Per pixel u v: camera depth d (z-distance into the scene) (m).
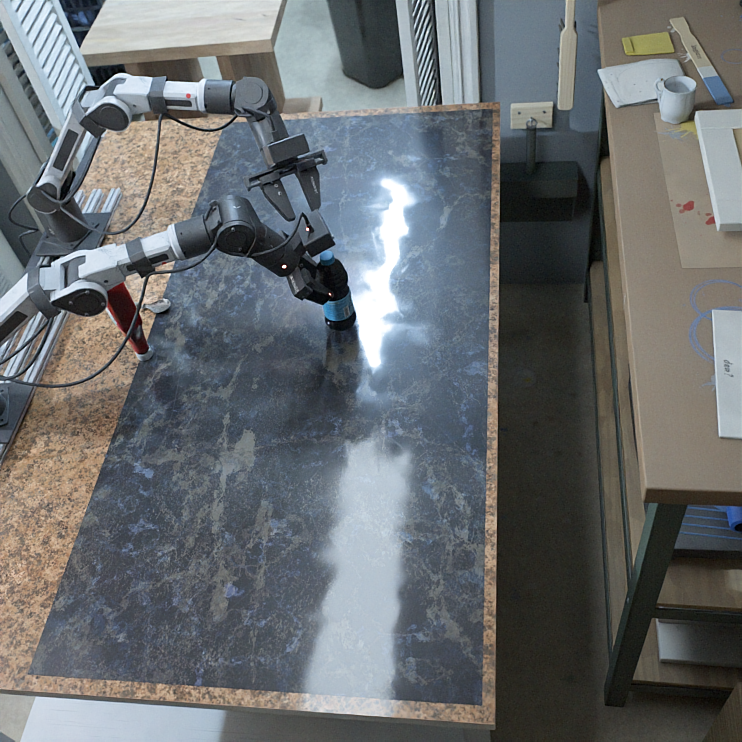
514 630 1.851
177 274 1.683
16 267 2.560
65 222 1.709
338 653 1.142
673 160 1.421
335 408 1.412
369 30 3.088
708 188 1.365
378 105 3.228
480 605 1.158
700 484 1.028
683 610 1.346
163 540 1.292
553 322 2.407
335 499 1.298
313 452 1.360
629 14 1.734
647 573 1.251
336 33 3.233
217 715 1.593
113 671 1.168
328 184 1.803
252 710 1.123
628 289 1.248
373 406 1.404
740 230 1.265
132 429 1.442
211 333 1.564
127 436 1.433
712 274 1.245
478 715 1.066
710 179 1.326
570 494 2.047
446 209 1.699
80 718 1.624
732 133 1.389
